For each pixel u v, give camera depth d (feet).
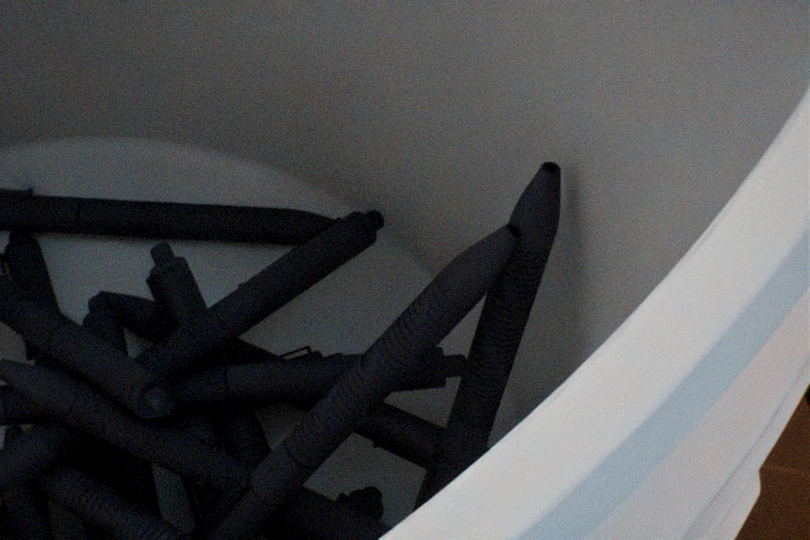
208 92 1.620
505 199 1.391
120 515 1.374
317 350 1.590
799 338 0.492
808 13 0.639
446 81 1.371
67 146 1.717
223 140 1.687
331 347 1.624
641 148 1.044
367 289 1.653
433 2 1.306
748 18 0.788
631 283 1.099
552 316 1.373
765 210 0.379
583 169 1.191
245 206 1.694
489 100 1.323
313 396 1.481
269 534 1.482
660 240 1.003
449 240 1.558
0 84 1.620
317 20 1.448
